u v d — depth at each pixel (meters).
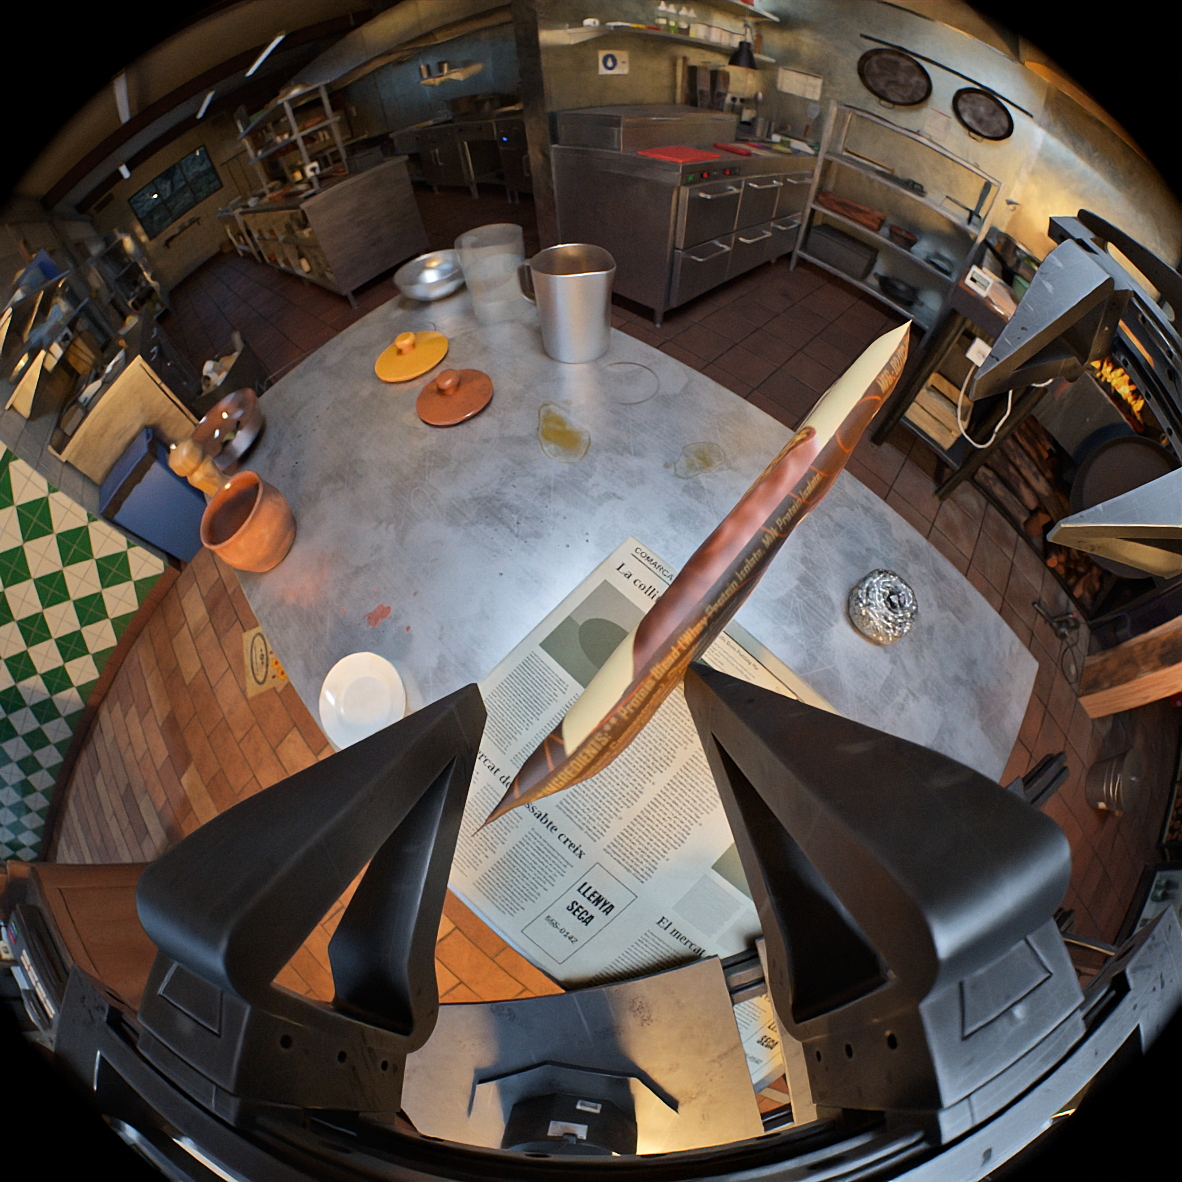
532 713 0.415
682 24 0.603
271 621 0.459
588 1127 0.177
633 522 0.484
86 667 1.140
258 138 2.530
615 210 1.373
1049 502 1.260
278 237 1.921
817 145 1.361
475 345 0.614
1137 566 0.050
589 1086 0.229
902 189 1.147
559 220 1.594
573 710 0.080
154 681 1.331
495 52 1.558
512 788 0.075
